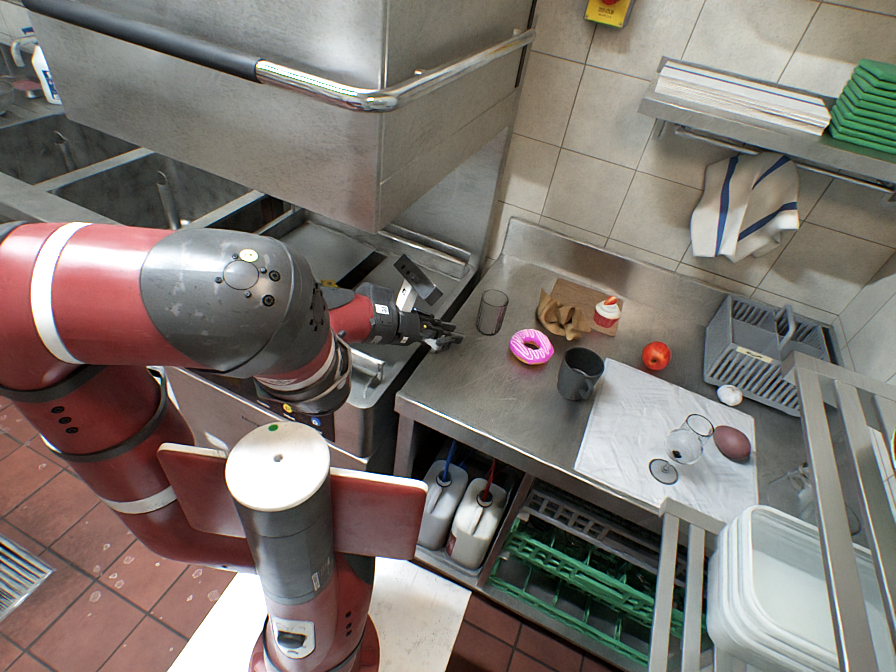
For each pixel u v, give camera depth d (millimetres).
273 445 405
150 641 1341
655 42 1055
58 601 1380
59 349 325
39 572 1498
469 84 873
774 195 1081
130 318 317
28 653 1285
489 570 1361
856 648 322
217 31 656
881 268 1121
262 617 836
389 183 729
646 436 1021
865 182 991
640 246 1331
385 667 808
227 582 1476
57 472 1651
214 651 791
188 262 318
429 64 704
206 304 315
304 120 680
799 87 999
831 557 369
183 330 319
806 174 1079
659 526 894
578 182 1300
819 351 1120
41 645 1302
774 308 1215
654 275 1320
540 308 1264
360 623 654
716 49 1019
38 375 347
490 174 1315
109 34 643
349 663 690
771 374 1202
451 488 1401
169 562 1494
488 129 1072
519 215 1428
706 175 1147
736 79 991
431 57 701
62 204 1346
